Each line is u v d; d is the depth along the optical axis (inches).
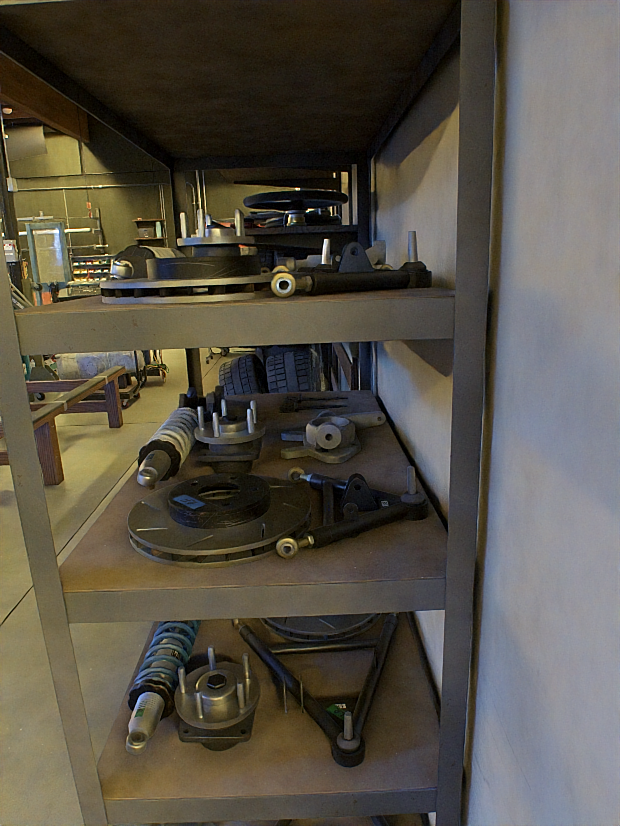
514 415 24.82
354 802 34.00
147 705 37.85
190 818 34.17
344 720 35.83
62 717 31.86
